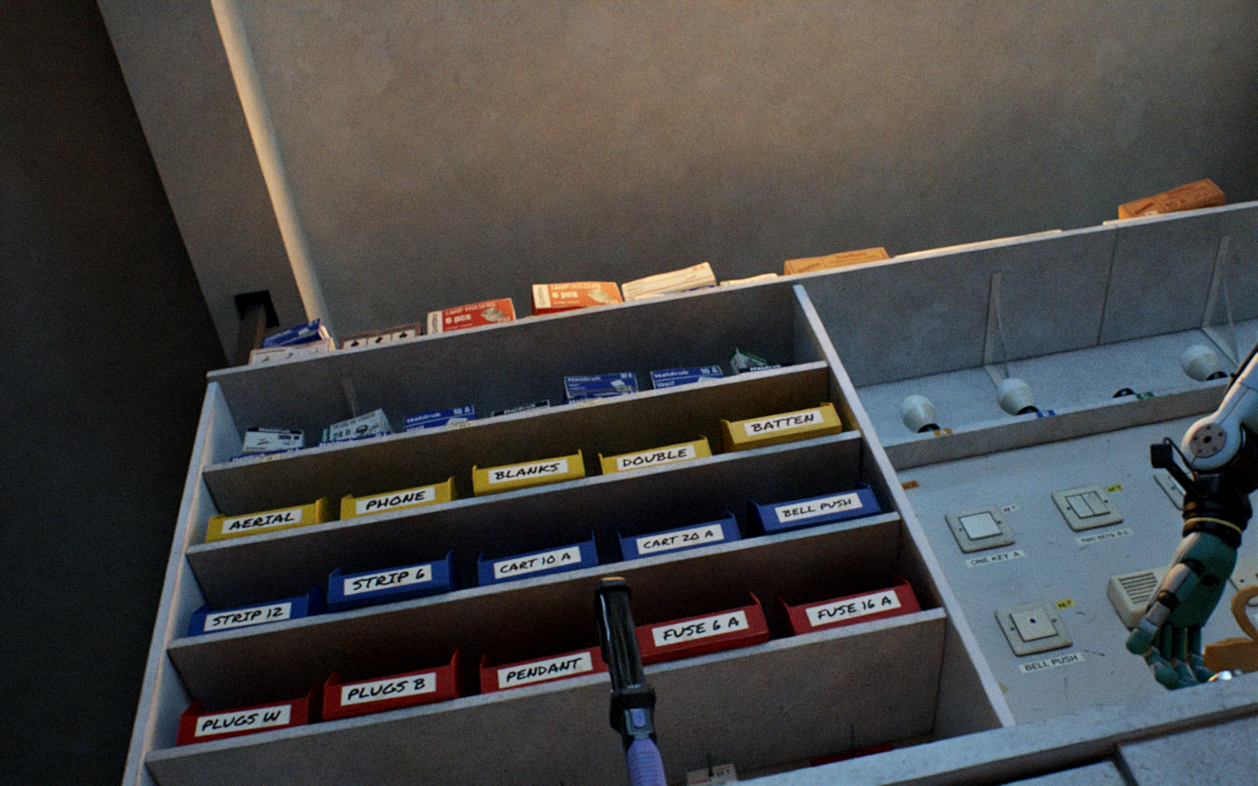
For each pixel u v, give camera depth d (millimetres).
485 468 1848
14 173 2610
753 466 1699
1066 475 1841
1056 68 2883
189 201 2493
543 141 2785
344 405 2007
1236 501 1191
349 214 2816
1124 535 1728
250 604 1703
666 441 1875
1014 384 1976
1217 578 1193
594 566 1543
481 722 1400
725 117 2824
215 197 2498
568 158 2823
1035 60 2861
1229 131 3077
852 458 1721
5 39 2430
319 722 1448
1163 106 2998
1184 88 2975
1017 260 2053
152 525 3291
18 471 3104
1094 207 3158
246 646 1507
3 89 2492
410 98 2666
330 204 2792
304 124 2661
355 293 2950
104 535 3285
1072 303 2132
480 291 3007
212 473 1767
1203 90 2988
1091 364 2165
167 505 3257
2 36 2425
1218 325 2225
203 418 1858
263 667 1536
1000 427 1867
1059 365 2171
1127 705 1034
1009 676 1550
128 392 3013
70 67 2490
